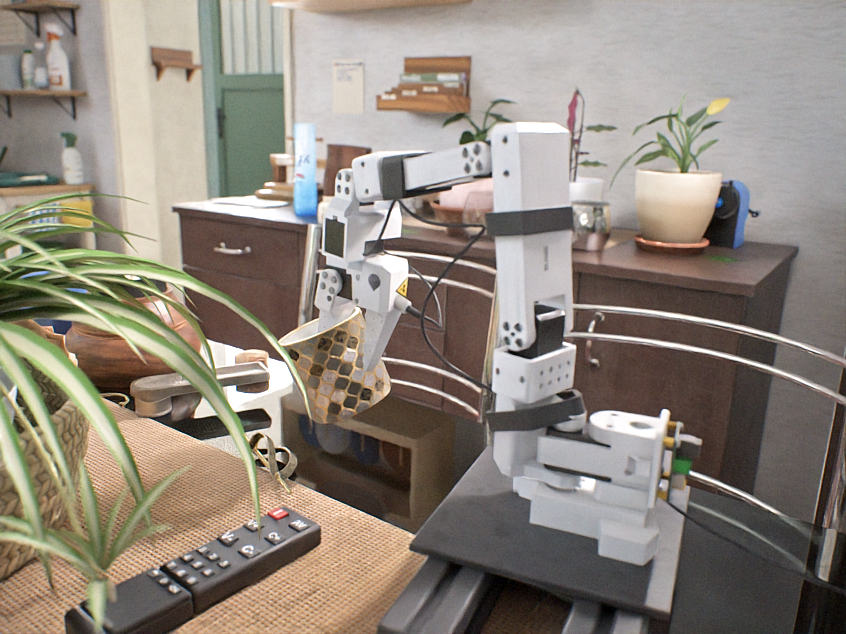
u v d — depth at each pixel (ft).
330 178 6.523
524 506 1.668
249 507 1.923
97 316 1.454
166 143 10.498
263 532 1.697
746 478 5.398
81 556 1.105
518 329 1.547
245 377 2.585
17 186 9.572
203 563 1.575
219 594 1.533
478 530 1.566
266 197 7.318
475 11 6.536
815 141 5.262
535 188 1.500
